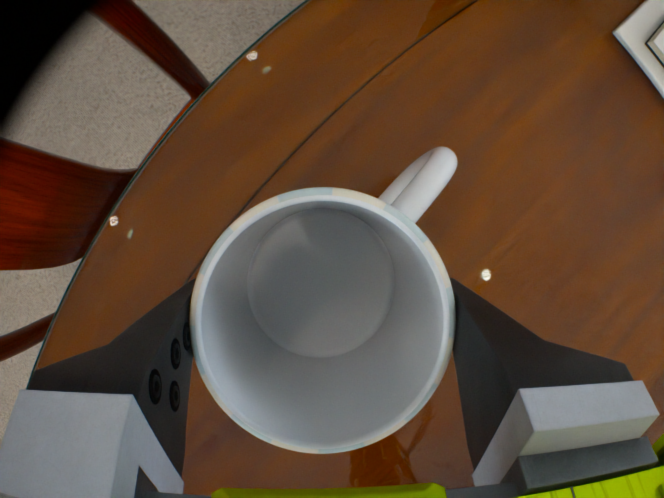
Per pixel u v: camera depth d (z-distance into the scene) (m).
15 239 0.196
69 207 0.243
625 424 0.091
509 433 0.095
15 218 0.184
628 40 0.200
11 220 0.181
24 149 0.156
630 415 0.090
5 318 0.599
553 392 0.092
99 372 0.078
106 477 0.060
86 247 0.323
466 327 0.124
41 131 0.514
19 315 0.611
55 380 0.073
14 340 0.273
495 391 0.103
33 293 0.611
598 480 0.092
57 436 0.062
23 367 0.642
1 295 0.583
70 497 0.055
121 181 0.306
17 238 0.198
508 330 0.115
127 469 0.067
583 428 0.087
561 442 0.090
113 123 0.569
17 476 0.052
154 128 0.599
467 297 0.131
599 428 0.089
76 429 0.064
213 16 0.551
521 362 0.101
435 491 0.061
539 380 0.097
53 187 0.208
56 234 0.246
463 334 0.127
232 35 0.577
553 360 0.103
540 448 0.090
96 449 0.063
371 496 0.057
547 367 0.100
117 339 0.090
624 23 0.196
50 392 0.068
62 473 0.057
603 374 0.102
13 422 0.060
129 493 0.066
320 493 0.057
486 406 0.109
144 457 0.077
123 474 0.065
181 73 0.267
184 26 0.542
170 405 0.097
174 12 0.523
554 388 0.093
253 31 0.585
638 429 0.095
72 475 0.058
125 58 0.528
